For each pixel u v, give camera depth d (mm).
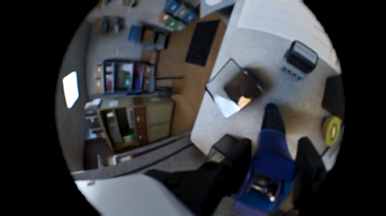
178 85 1891
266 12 106
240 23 161
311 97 90
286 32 96
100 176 106
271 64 142
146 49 2386
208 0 249
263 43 141
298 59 61
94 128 883
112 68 1614
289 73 110
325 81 58
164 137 2282
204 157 335
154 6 994
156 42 1890
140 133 1642
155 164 252
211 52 1234
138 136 1630
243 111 201
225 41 202
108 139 1137
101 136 1353
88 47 868
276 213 99
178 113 2016
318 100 78
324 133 53
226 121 235
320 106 75
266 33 129
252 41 157
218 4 248
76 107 768
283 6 66
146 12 1062
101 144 1196
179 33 1698
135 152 267
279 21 96
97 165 783
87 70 1166
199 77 1461
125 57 2012
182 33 1627
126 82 2148
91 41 854
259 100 172
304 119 105
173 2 836
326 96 55
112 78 1736
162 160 276
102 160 901
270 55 139
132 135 1636
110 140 1310
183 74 1736
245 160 52
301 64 62
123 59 1994
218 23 1045
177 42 1775
